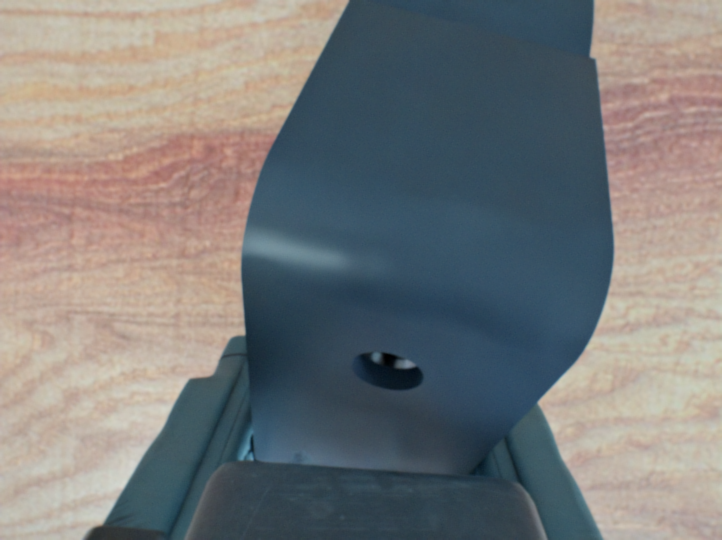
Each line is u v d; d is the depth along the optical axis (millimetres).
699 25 149
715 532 169
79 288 172
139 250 169
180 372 173
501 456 103
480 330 68
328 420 100
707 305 159
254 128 161
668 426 165
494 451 105
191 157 163
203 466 95
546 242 65
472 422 87
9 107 165
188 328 171
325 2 155
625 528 171
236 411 111
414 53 86
